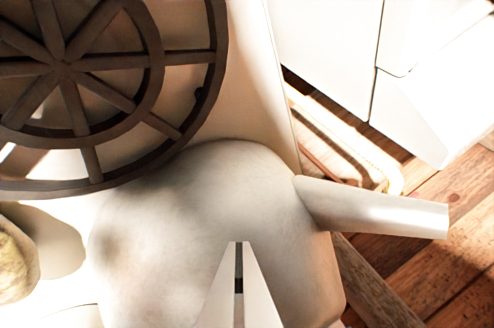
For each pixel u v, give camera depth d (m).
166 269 0.164
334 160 0.535
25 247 0.170
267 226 0.179
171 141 0.191
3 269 0.162
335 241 0.379
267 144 0.277
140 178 0.201
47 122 0.151
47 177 0.173
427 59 0.321
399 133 0.373
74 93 0.134
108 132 0.157
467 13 0.309
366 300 0.332
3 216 0.164
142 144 0.195
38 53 0.116
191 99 0.192
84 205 0.203
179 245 0.167
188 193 0.187
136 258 0.173
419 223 0.175
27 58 0.117
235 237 0.170
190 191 0.188
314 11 0.367
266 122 0.253
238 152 0.222
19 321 0.252
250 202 0.185
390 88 0.334
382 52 0.309
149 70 0.148
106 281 0.187
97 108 0.161
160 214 0.181
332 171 0.524
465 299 0.420
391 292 0.329
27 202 0.177
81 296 0.279
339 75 0.409
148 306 0.163
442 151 0.325
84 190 0.175
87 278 0.264
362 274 0.348
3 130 0.128
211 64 0.169
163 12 0.146
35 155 0.159
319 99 0.629
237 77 0.201
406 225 0.180
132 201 0.194
